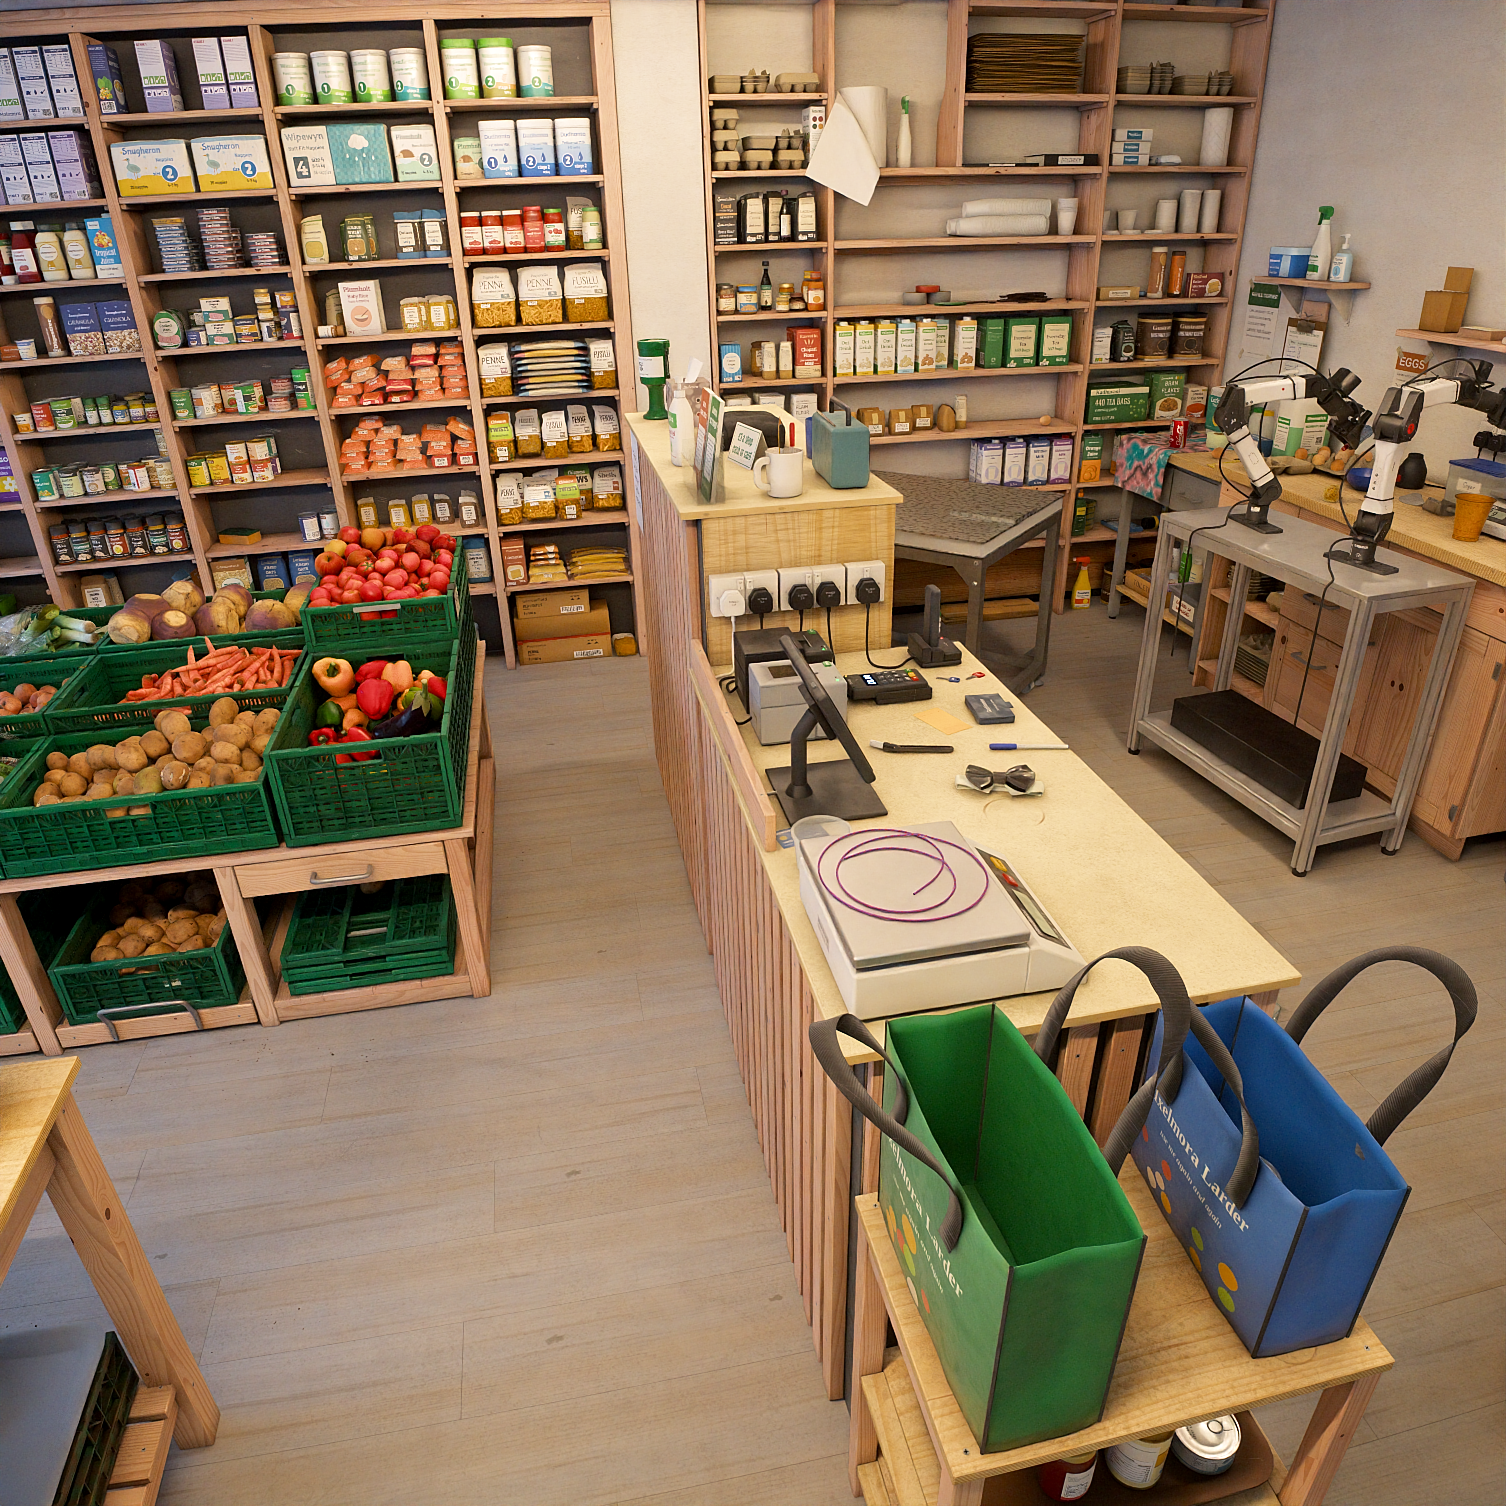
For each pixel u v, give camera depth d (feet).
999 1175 4.220
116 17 10.944
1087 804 5.878
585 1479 5.368
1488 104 10.392
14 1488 4.391
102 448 13.486
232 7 11.092
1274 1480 4.259
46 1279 6.453
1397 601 8.841
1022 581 16.862
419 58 11.767
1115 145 13.646
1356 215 12.371
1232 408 10.036
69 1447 4.499
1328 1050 7.961
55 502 12.992
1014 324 14.404
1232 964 4.612
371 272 13.222
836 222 14.071
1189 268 15.263
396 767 7.811
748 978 6.892
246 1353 6.015
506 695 14.363
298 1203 6.976
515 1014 8.628
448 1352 6.016
